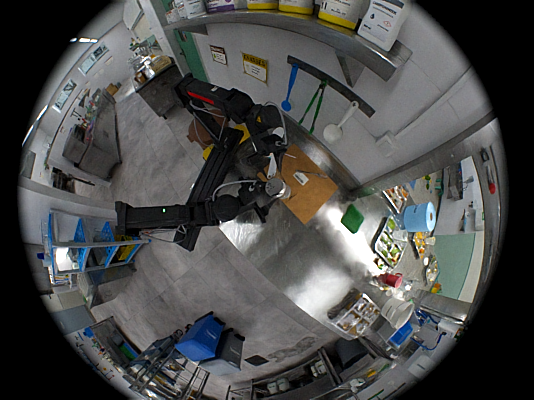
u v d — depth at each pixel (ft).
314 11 0.446
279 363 3.488
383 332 1.352
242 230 2.209
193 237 2.053
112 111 6.165
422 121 0.592
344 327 1.605
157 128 6.197
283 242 2.165
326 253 2.110
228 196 1.078
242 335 4.032
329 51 0.836
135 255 4.728
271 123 1.037
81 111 3.024
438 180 5.124
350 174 2.053
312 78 1.318
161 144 5.932
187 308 4.287
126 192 5.413
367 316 1.562
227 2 0.416
